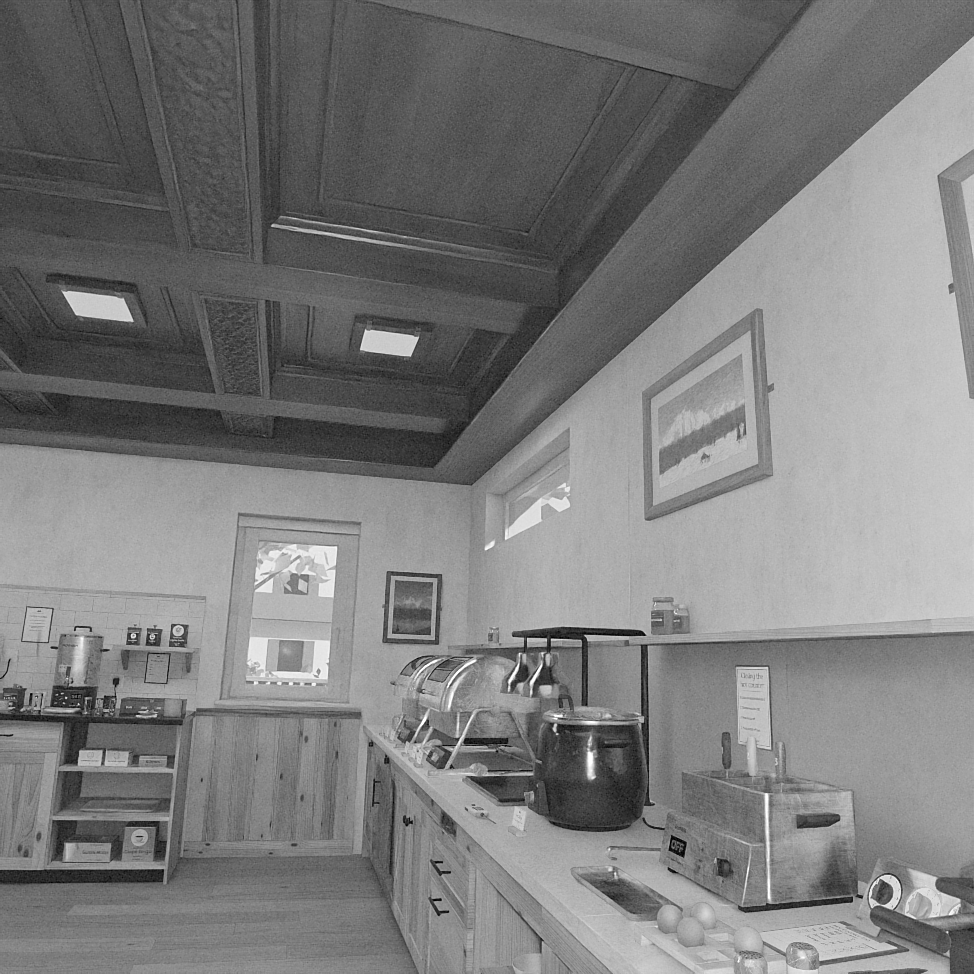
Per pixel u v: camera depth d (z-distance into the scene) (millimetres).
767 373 2104
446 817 2534
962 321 1433
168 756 4633
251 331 3342
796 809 1417
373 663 5155
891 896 1281
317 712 4952
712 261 2397
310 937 3365
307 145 2394
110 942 3163
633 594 2811
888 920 840
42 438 4694
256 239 2590
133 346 4044
